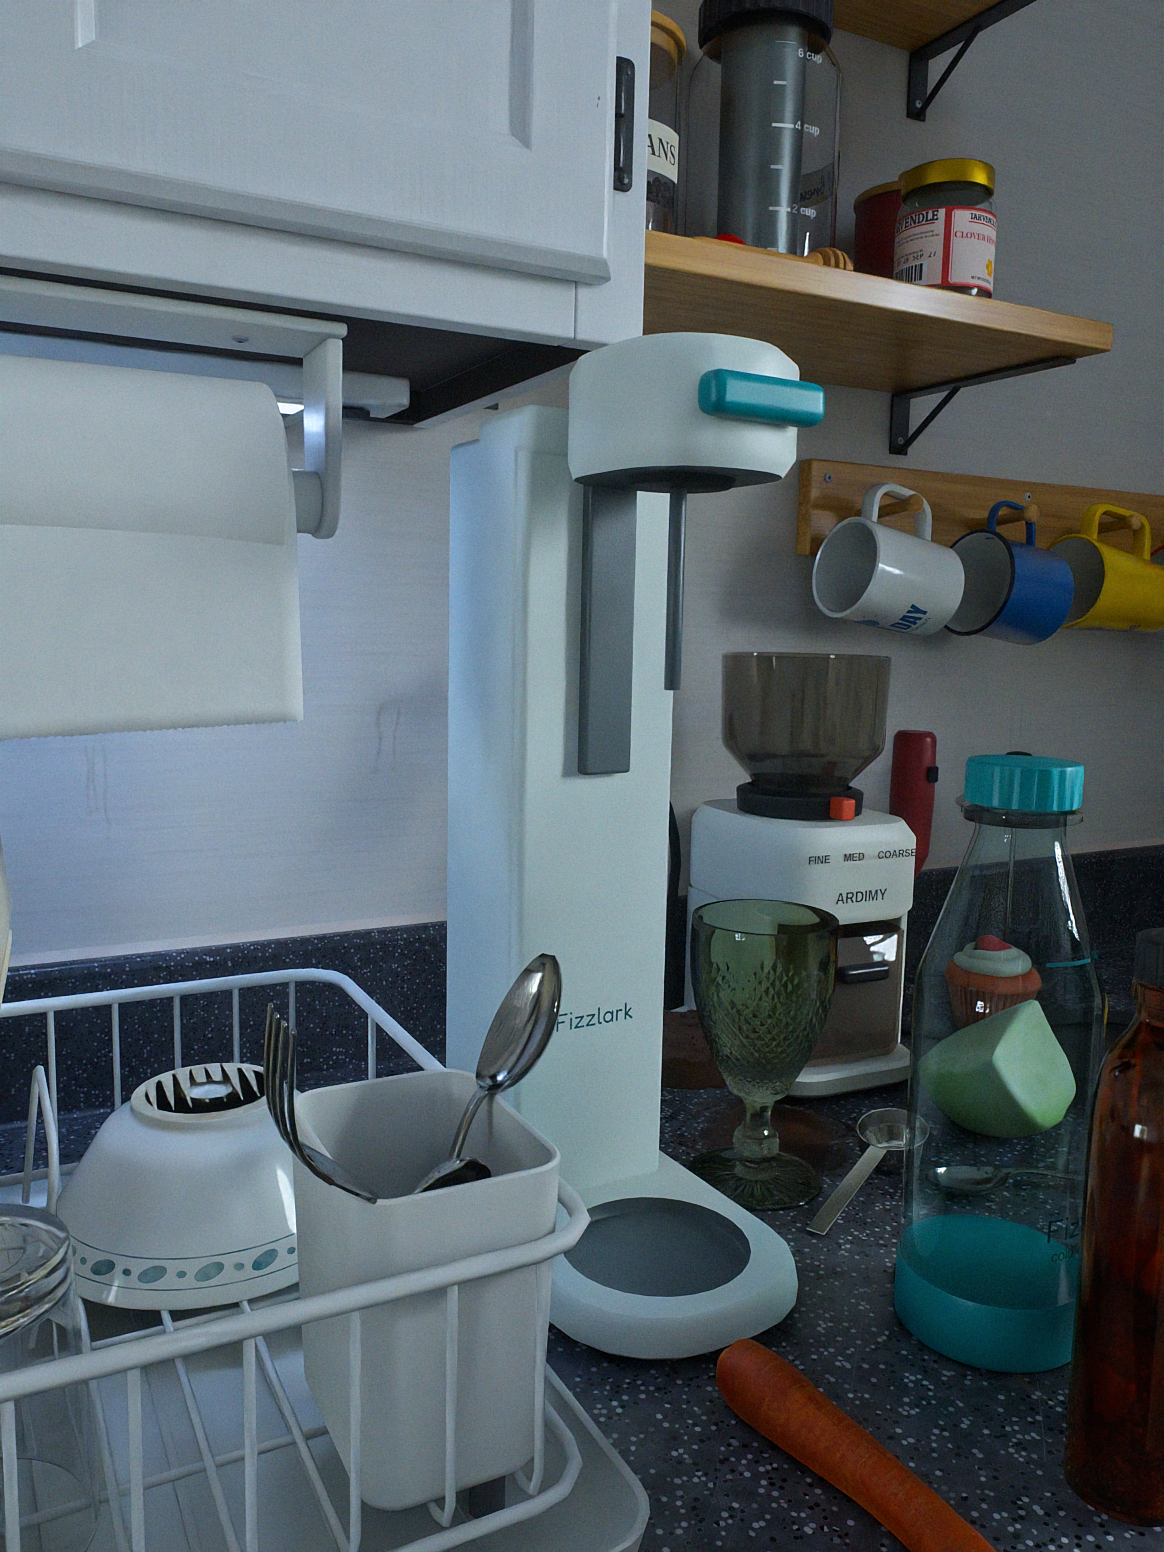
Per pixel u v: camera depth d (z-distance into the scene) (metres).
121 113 0.446
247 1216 0.529
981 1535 0.409
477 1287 0.393
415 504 0.848
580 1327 0.528
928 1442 0.479
